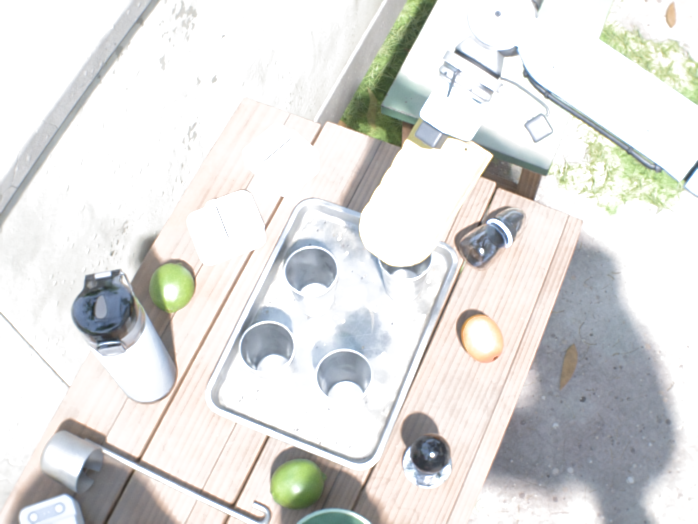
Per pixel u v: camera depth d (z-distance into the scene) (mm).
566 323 2052
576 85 858
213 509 1127
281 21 1688
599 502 1859
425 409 1183
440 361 1214
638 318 2053
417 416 1179
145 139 1349
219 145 1382
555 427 1940
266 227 1329
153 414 1187
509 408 1181
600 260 2124
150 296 1267
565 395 1973
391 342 1226
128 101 1254
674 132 831
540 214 1315
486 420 1174
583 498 1865
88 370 1217
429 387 1197
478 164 969
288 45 1774
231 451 1162
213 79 1501
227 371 1207
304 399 1191
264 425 1173
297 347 1225
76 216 1235
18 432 1291
